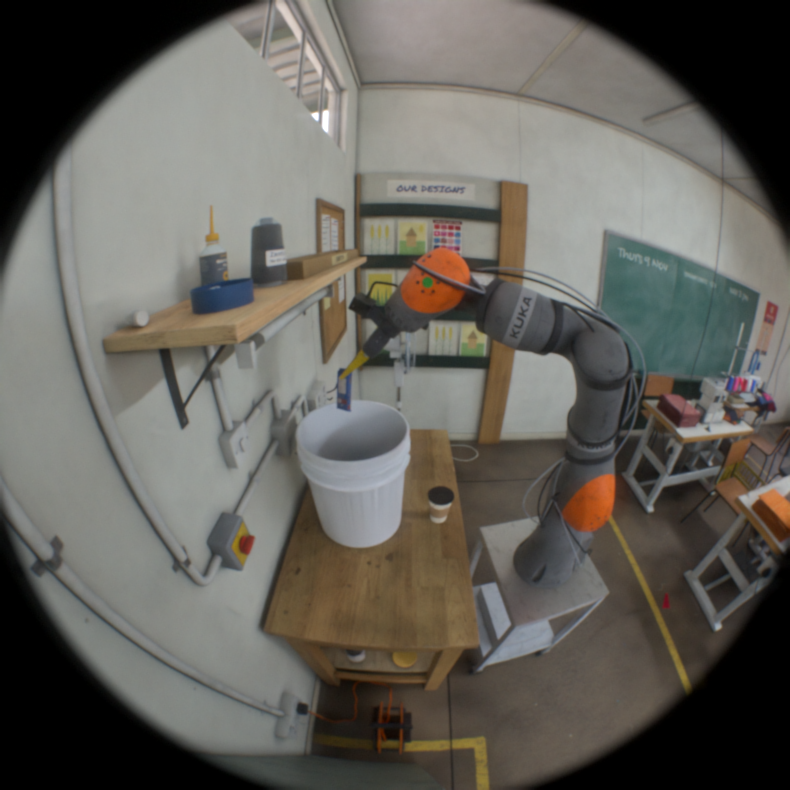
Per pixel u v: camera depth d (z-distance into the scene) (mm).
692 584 1177
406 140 1779
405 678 944
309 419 910
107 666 169
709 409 1597
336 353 1742
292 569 802
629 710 681
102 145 176
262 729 461
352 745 736
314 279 523
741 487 1341
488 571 1653
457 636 627
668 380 2329
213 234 389
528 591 858
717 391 1526
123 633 212
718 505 1736
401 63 1246
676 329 2285
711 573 1211
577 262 2134
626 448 2661
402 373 2243
